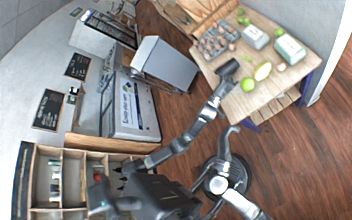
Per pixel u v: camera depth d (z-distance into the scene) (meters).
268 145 1.110
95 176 1.500
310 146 0.823
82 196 1.248
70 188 1.279
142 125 1.986
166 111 2.289
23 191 0.682
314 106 0.858
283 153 0.988
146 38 1.553
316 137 0.800
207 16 0.839
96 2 4.817
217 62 0.812
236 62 0.655
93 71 2.718
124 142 1.752
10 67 1.229
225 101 0.719
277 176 0.967
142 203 0.478
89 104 2.239
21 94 1.288
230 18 0.802
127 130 1.731
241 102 0.651
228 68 0.671
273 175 0.996
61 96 1.839
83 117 2.017
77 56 2.522
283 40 0.466
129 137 1.756
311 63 0.417
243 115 0.629
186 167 1.733
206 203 1.385
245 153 1.256
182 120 1.988
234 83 0.642
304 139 0.877
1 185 0.656
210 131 1.621
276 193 0.921
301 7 0.311
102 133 1.953
